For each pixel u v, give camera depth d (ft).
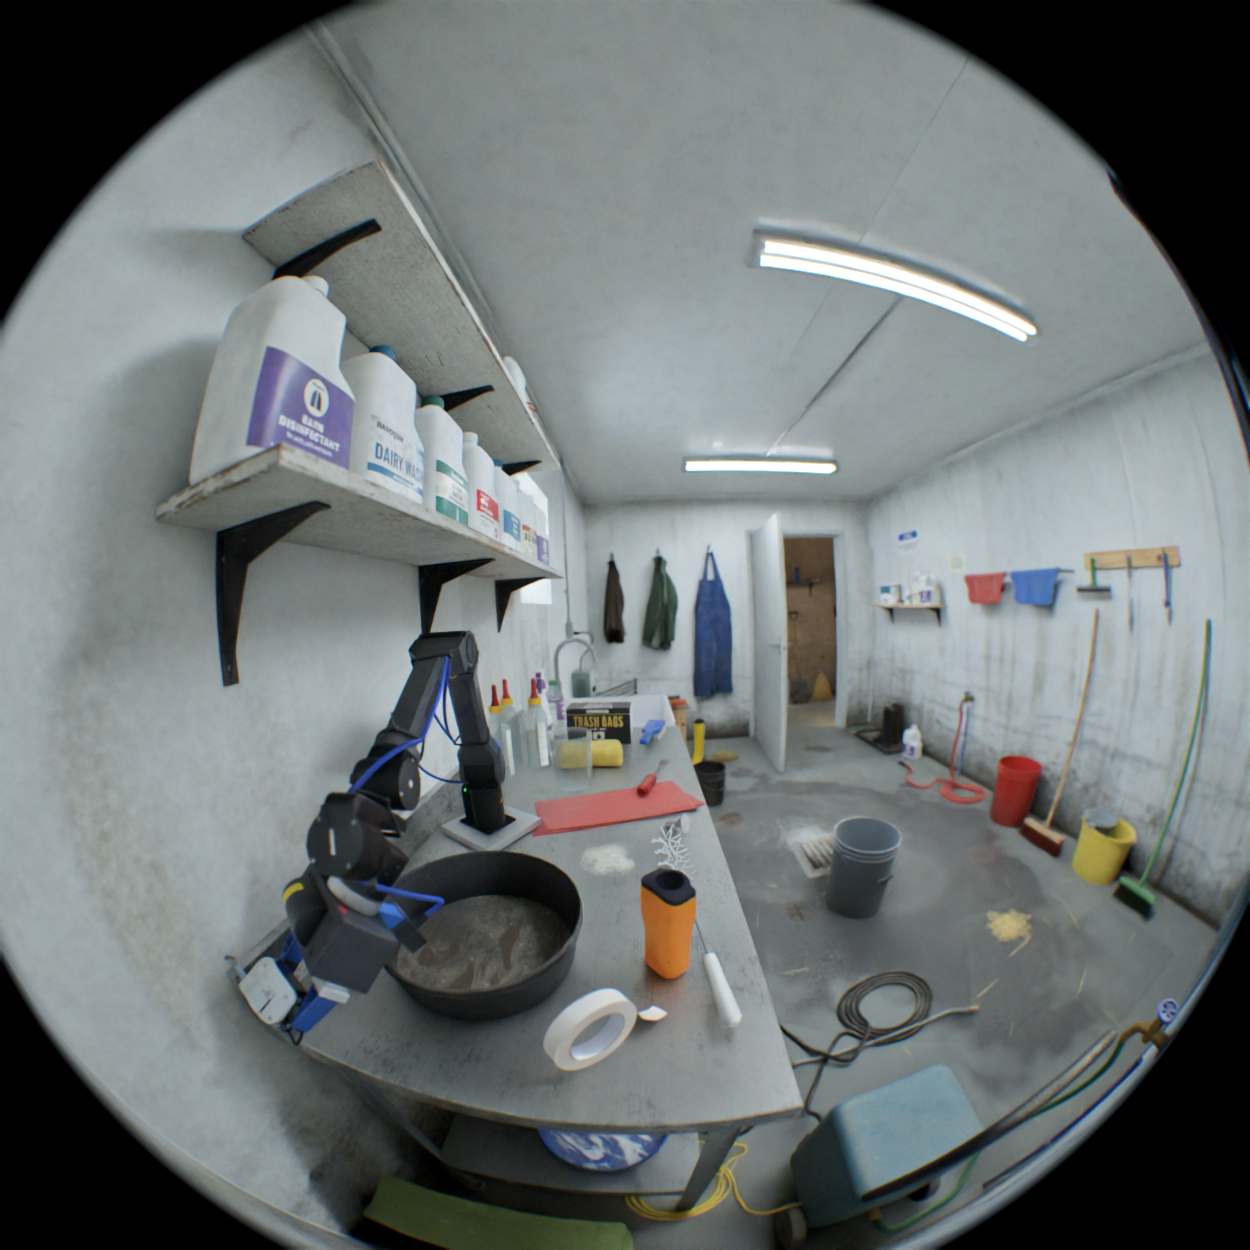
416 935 1.067
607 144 1.576
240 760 1.128
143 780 0.675
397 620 2.400
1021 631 5.788
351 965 0.772
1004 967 2.365
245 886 0.994
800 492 11.821
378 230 0.972
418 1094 0.680
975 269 1.973
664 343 4.567
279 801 1.297
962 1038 1.792
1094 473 3.310
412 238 1.090
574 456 8.736
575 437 7.676
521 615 5.322
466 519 2.268
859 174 1.455
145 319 0.443
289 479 0.805
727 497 12.246
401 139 1.166
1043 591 4.861
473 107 1.046
